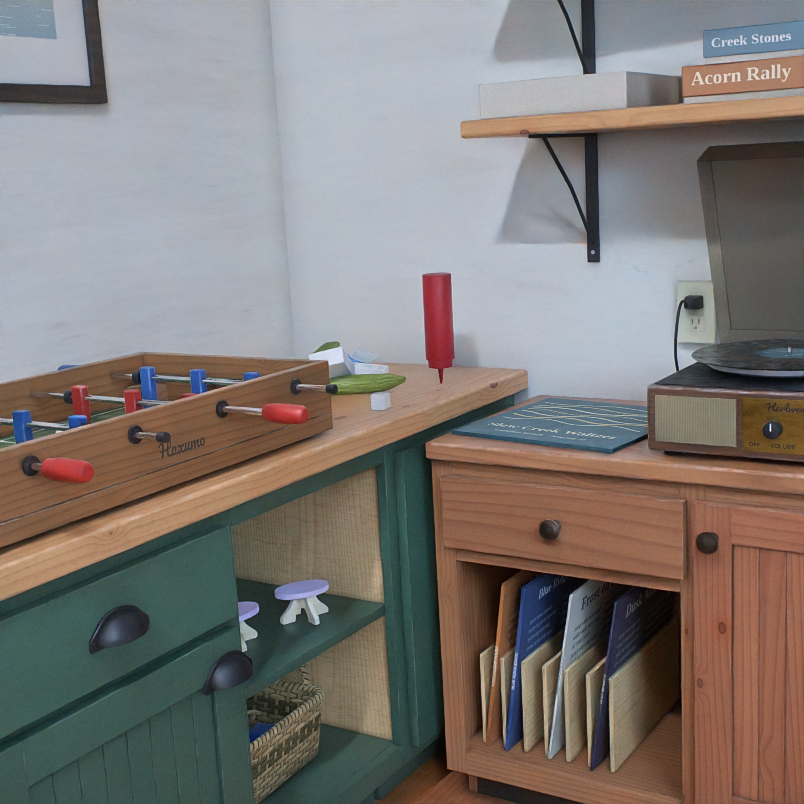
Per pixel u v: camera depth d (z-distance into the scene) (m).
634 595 2.060
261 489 1.728
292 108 2.624
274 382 1.795
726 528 1.801
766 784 1.854
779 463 1.794
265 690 2.200
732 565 1.815
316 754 2.149
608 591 2.193
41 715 1.429
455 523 2.058
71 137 2.164
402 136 2.491
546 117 1.996
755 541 1.781
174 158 2.387
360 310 2.632
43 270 2.129
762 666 1.820
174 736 1.636
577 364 2.381
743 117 1.831
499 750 2.168
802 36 1.801
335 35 2.530
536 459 1.949
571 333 2.375
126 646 1.541
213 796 1.712
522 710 2.181
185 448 1.640
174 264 2.405
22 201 2.081
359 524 2.130
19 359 2.096
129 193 2.291
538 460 1.948
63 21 2.120
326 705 2.255
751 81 1.852
